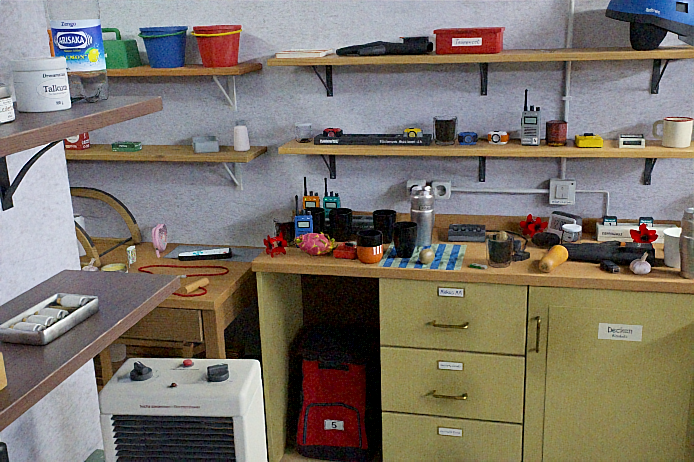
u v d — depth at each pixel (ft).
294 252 8.347
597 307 7.418
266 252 8.300
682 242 7.129
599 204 8.619
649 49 7.373
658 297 7.254
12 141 2.858
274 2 8.831
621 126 8.331
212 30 8.429
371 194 9.212
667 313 7.269
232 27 8.484
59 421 4.458
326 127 9.107
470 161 8.820
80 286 4.142
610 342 7.478
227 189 9.637
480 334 7.779
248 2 8.902
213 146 8.993
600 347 7.515
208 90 9.323
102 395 3.844
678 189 8.379
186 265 9.078
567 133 8.482
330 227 8.638
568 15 8.141
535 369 7.747
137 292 4.024
